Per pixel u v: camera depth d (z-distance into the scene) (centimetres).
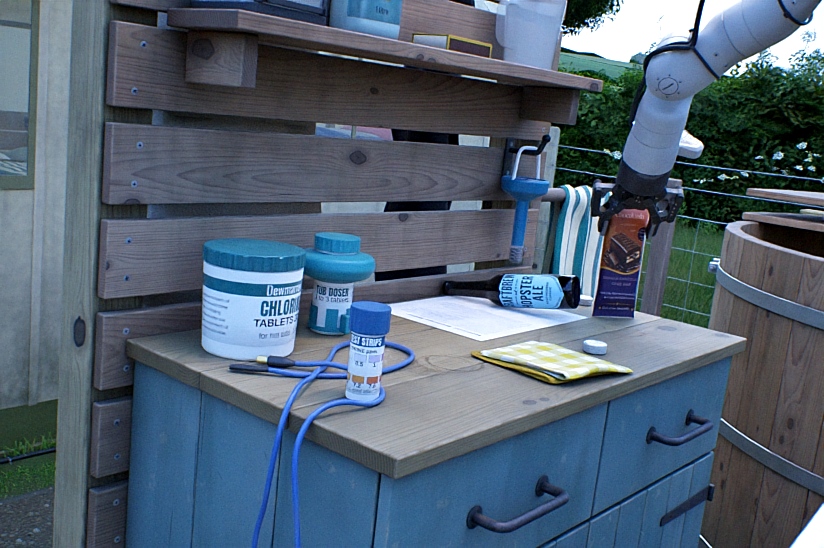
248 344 100.8
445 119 142.1
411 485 82.8
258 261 98.9
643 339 133.3
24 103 634.3
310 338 113.8
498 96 151.6
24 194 265.2
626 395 114.8
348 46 105.2
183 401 100.4
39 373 280.2
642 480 124.5
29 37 627.6
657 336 136.3
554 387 104.0
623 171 132.4
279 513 90.8
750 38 108.5
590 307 152.9
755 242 222.4
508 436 91.6
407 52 113.1
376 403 90.7
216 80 100.2
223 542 97.4
